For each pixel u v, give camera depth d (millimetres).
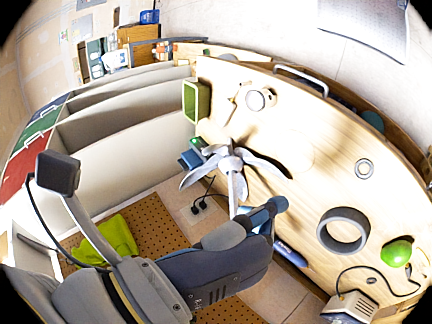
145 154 525
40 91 1236
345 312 155
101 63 1927
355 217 192
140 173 557
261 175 396
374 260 167
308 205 305
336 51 631
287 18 740
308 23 656
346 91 617
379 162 151
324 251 298
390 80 415
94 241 53
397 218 125
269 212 121
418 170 323
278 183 358
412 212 95
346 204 223
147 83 1015
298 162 290
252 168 414
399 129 409
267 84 271
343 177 217
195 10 1311
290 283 394
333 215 229
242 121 370
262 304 342
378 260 157
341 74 689
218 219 582
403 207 114
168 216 545
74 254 290
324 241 263
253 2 827
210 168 409
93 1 919
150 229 495
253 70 281
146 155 531
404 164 112
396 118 473
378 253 160
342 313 158
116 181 492
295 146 281
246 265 84
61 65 1363
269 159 352
